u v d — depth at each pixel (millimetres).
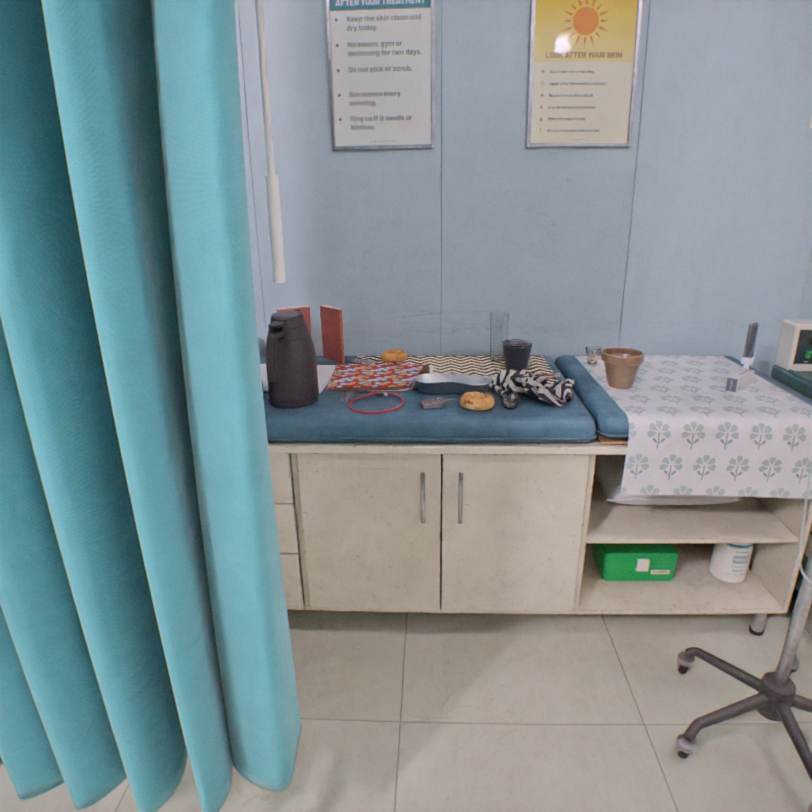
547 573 1556
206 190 592
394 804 1205
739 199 1781
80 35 527
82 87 538
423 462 1460
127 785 1242
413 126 1751
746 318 1906
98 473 725
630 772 1258
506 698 1467
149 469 681
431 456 1453
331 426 1425
